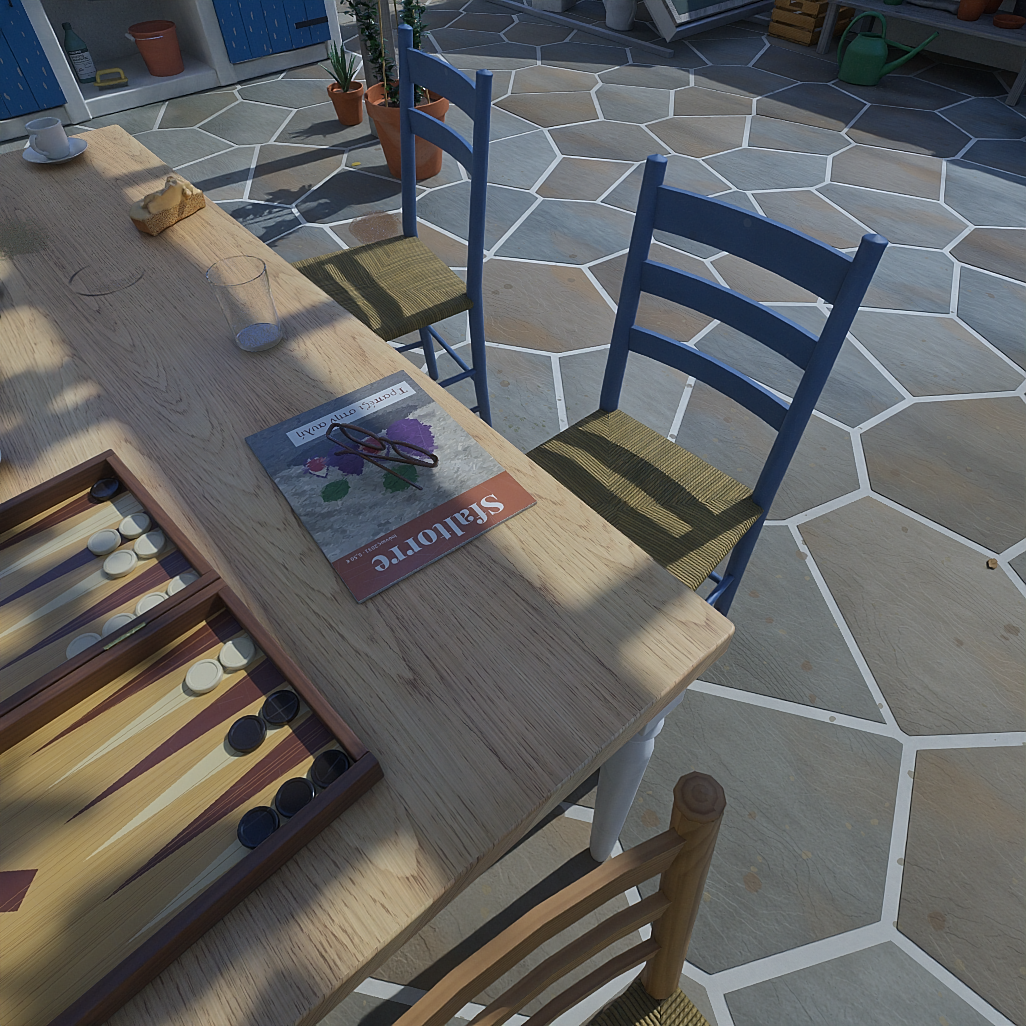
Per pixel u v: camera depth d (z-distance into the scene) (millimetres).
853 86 3615
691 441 1871
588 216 2712
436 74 1392
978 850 1193
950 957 1092
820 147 3112
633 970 1090
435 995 369
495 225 2675
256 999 448
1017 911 1132
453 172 2989
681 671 597
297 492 734
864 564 1596
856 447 1855
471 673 598
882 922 1129
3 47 3053
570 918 424
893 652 1446
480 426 806
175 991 451
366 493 732
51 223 1146
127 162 1301
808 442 1862
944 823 1223
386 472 752
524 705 578
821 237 2582
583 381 2044
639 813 1240
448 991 370
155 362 894
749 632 1482
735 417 1932
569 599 647
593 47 4084
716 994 1068
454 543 686
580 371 2075
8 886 487
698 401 1978
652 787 1270
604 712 573
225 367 885
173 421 818
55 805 523
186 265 1052
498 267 2474
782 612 1514
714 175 2939
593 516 713
